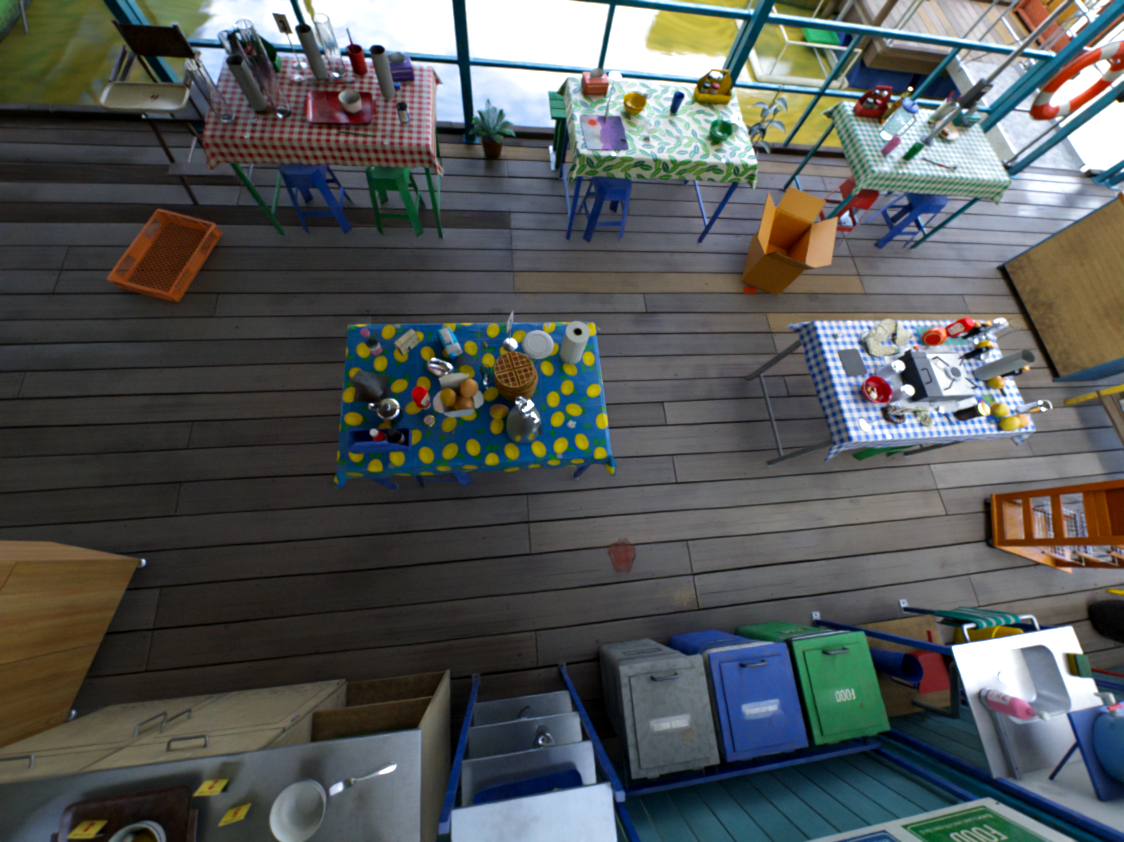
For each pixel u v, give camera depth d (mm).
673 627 2334
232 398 2431
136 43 2212
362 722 1640
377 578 2224
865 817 1512
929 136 2852
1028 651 1797
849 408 2077
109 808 1167
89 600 1793
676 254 3209
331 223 2903
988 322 2199
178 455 2292
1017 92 3314
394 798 1264
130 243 2664
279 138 2170
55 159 2795
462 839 1038
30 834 1128
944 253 3610
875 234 3570
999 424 2148
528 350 1937
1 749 1410
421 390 1664
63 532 2102
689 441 2715
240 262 2719
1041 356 3365
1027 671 1796
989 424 2159
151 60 2578
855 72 4956
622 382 2790
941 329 2193
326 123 2223
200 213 2801
